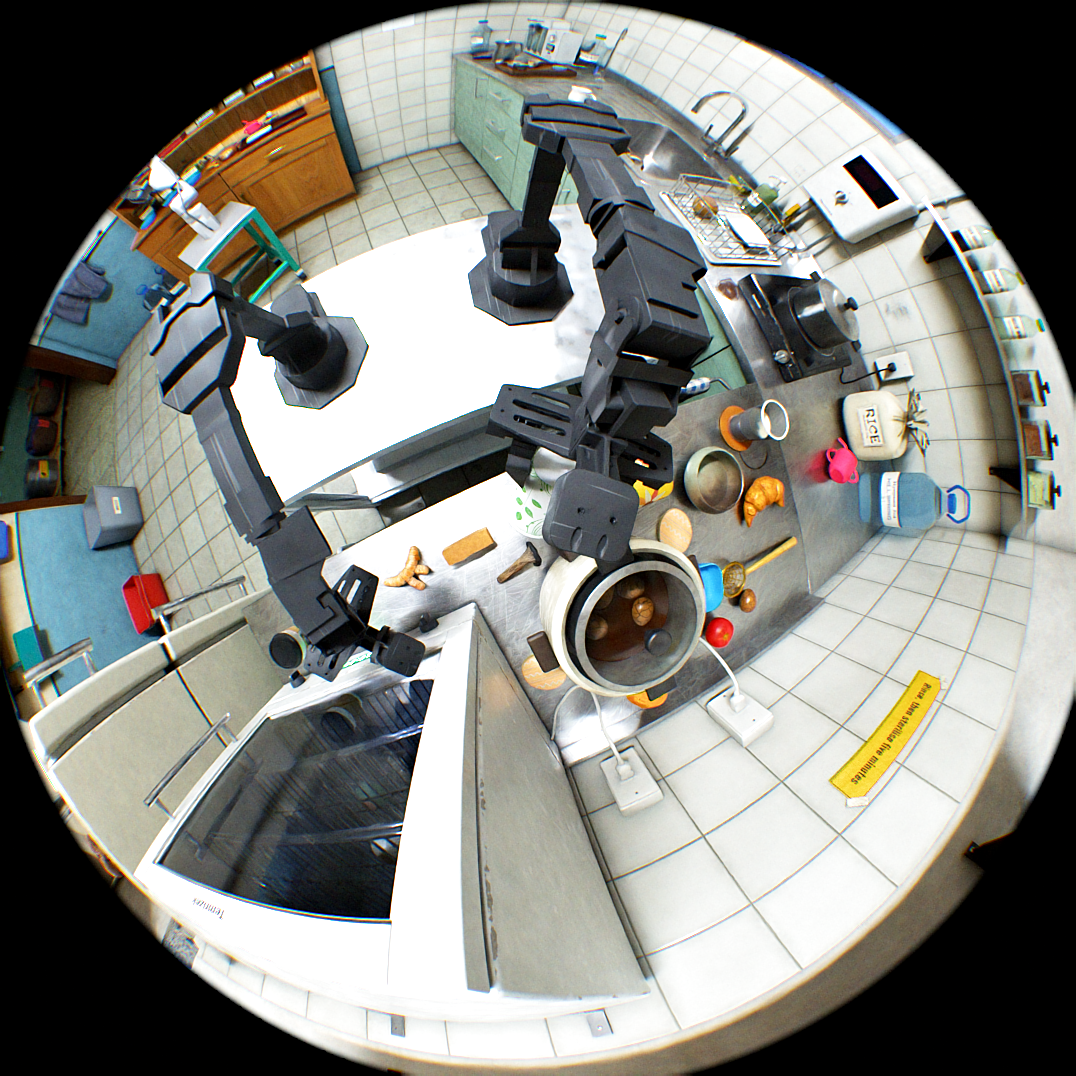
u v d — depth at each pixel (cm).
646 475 25.1
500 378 58.0
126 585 89.0
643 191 14.4
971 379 27.0
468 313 55.0
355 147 73.0
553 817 30.2
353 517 132.2
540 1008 6.0
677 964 15.1
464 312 54.9
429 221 114.9
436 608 57.8
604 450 19.9
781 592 70.7
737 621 69.1
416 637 50.7
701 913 21.8
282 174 52.9
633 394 17.8
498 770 24.2
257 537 21.9
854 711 37.7
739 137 36.4
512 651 61.1
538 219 35.3
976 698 17.3
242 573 124.6
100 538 69.1
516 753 32.3
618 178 14.4
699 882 26.9
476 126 74.3
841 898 11.8
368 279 50.0
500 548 58.3
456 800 16.0
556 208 53.3
